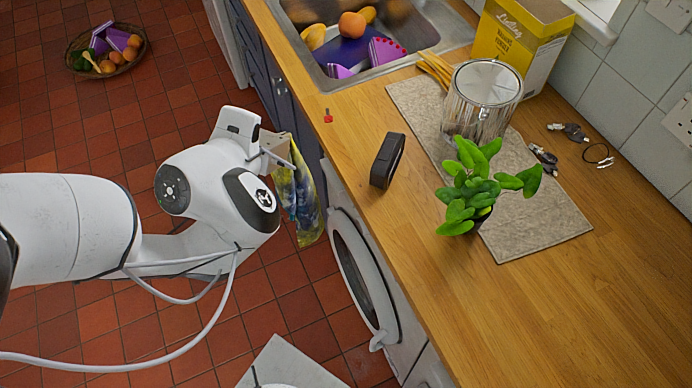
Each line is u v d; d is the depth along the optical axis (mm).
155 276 594
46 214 389
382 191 1002
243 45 2022
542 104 1115
